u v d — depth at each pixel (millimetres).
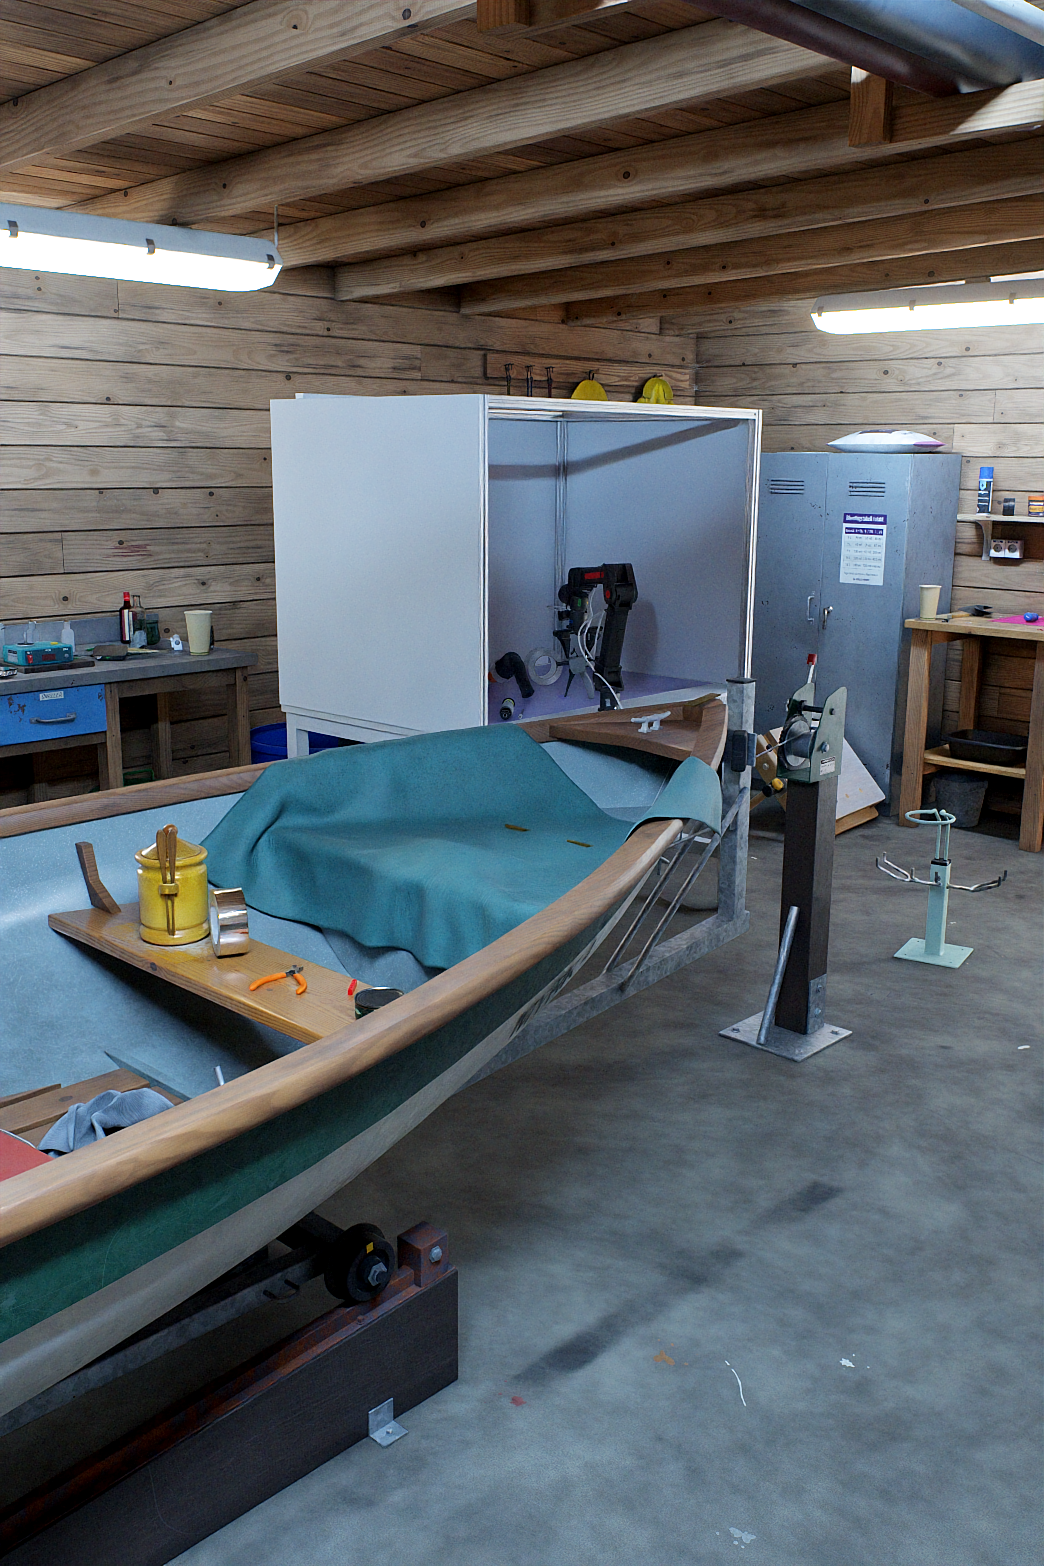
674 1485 2166
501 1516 2099
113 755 4391
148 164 3682
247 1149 1661
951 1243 2843
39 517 4693
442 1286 2337
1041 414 5917
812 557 6262
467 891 2627
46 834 2832
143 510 4967
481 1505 2120
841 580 6180
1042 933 4712
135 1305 1623
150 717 5078
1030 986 4236
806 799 3715
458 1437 2266
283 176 3494
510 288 5672
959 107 1722
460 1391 2378
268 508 5347
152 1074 2558
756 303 5673
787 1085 3550
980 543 6190
